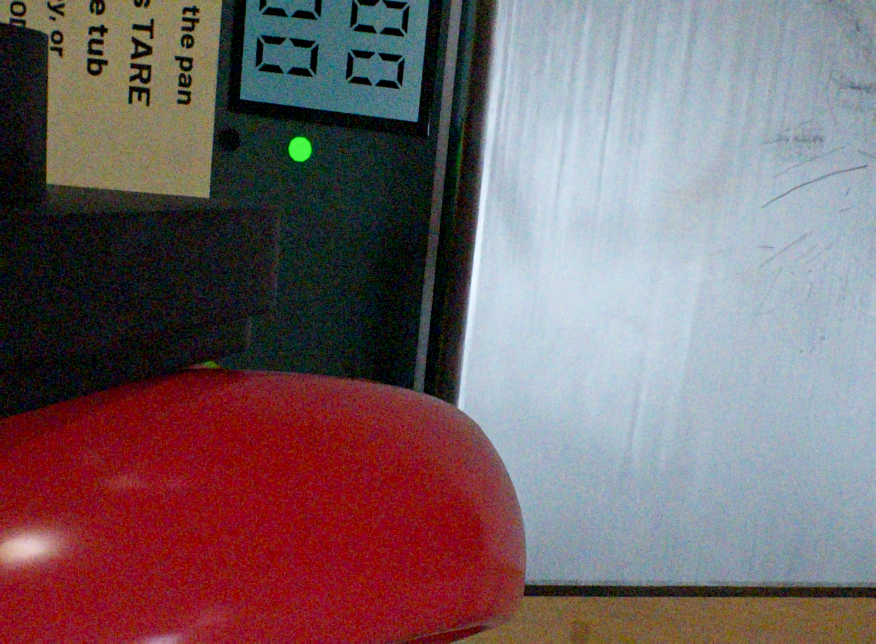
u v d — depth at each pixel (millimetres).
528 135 241
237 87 269
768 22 249
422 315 268
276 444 56
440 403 74
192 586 51
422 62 259
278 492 55
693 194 252
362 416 63
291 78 266
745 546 273
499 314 247
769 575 277
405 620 62
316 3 262
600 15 240
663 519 266
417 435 67
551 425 255
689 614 1410
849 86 257
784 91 253
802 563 278
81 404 51
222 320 55
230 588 52
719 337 261
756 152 254
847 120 258
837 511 278
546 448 256
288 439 57
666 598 1398
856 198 263
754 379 265
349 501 59
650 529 266
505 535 75
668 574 270
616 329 254
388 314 270
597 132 244
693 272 256
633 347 256
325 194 269
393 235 267
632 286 253
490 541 71
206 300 53
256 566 53
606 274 251
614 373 256
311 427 59
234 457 54
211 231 53
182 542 51
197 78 271
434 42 258
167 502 51
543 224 245
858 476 277
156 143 276
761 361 265
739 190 255
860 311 269
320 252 271
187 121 274
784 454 271
